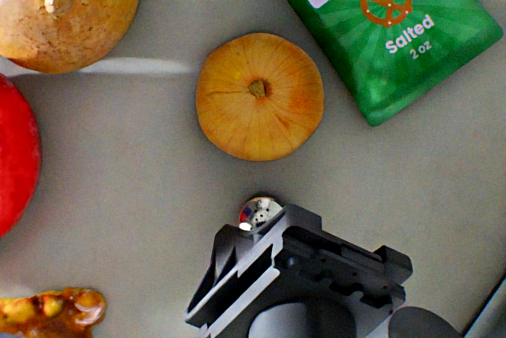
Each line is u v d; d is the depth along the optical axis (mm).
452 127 921
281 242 636
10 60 874
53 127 928
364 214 922
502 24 920
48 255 927
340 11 886
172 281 925
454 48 898
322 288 646
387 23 885
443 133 921
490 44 902
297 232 642
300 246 640
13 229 928
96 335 926
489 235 920
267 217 836
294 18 924
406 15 886
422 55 893
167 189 926
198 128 925
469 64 921
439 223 921
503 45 920
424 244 921
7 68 929
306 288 646
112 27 860
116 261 926
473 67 921
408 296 921
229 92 868
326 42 898
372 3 885
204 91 879
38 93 928
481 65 920
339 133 923
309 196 923
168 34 926
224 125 871
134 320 926
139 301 926
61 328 923
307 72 875
